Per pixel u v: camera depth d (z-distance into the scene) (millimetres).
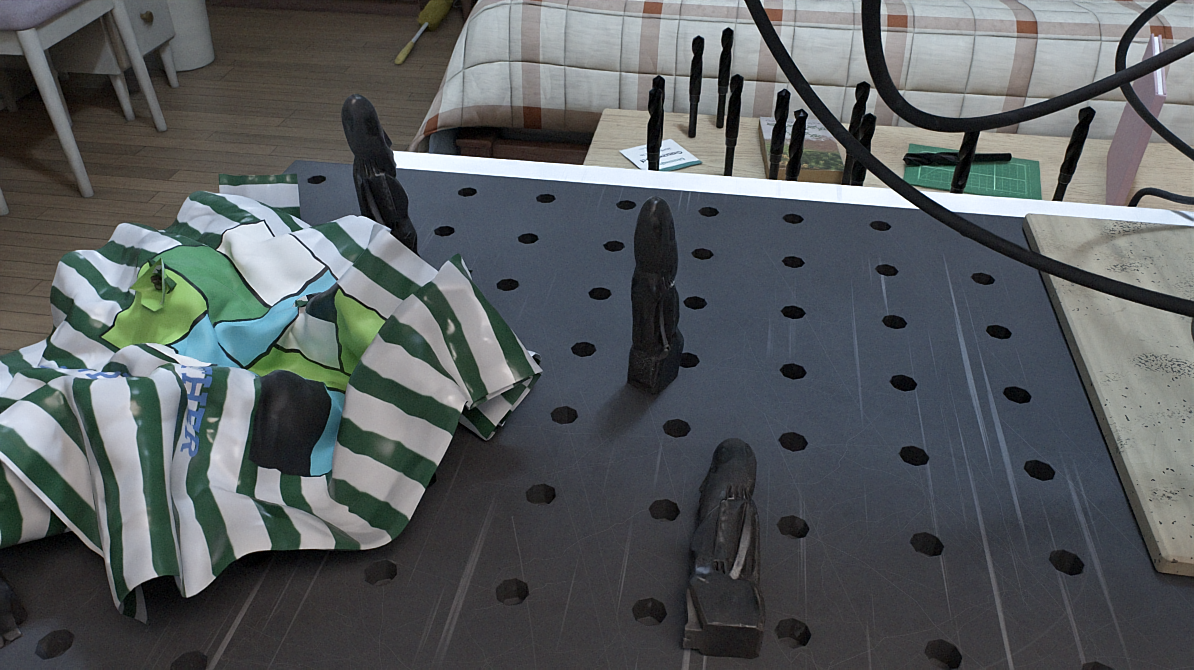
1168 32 1374
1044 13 1424
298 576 351
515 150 1620
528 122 1558
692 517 374
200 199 480
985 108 1438
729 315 485
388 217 505
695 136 1404
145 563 285
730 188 603
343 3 3300
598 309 490
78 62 2478
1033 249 528
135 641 329
